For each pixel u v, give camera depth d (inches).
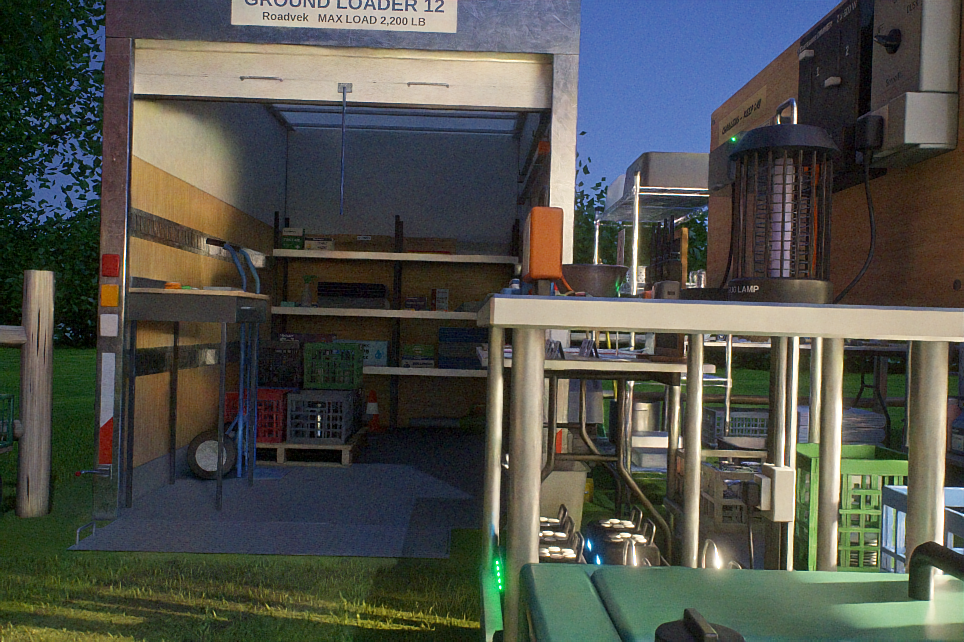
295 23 140.74
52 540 127.35
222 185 202.58
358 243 268.66
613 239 768.09
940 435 43.05
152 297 147.91
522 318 41.44
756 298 43.98
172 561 118.09
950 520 61.94
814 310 41.68
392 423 257.27
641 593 34.92
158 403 163.91
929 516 43.03
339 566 117.54
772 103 71.15
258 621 95.58
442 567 117.27
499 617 72.59
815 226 53.63
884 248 51.34
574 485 109.32
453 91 144.15
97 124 1000.32
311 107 247.10
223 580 108.14
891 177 50.77
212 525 137.55
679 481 124.99
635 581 36.57
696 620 27.91
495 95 144.27
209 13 140.52
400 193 273.33
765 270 43.91
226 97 143.42
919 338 41.88
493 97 144.27
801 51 59.90
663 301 41.64
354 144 273.03
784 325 41.66
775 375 77.38
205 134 188.54
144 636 90.21
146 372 156.80
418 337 273.39
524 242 57.16
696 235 702.95
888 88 47.22
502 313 41.42
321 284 257.58
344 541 130.18
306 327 272.76
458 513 151.45
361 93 143.88
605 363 91.97
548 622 31.15
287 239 259.06
